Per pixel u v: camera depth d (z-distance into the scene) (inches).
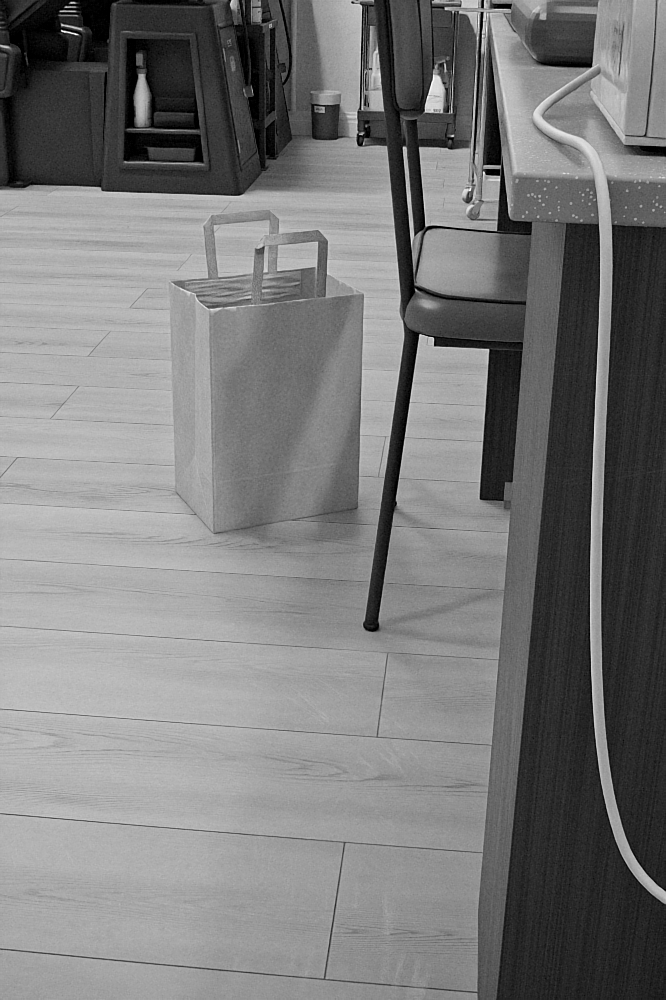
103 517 82.22
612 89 29.91
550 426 28.18
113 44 175.25
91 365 110.23
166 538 79.59
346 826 54.44
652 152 28.01
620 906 33.04
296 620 70.52
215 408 77.17
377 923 49.11
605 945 33.58
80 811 55.01
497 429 83.67
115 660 66.36
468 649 67.99
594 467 26.58
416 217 75.78
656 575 29.30
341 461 82.27
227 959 47.23
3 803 55.39
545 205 25.56
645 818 31.90
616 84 29.14
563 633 30.12
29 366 109.73
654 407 27.77
